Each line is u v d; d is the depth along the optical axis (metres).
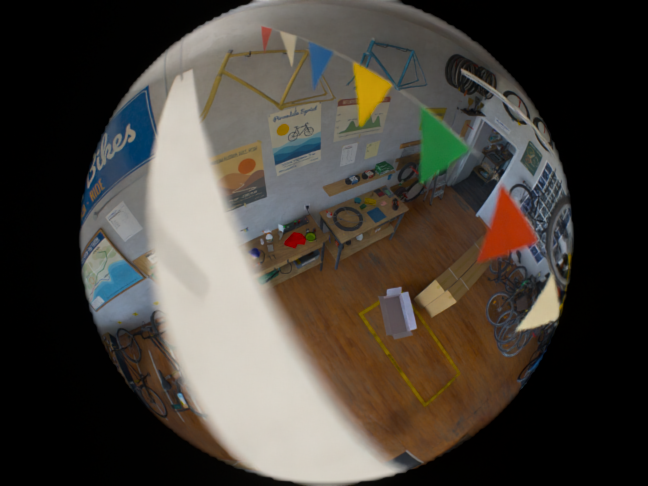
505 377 2.391
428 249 3.893
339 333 3.038
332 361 2.807
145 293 2.225
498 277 3.279
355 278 3.522
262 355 0.147
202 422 1.963
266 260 2.600
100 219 1.143
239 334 0.154
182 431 1.626
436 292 2.789
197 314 0.158
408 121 2.555
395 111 2.304
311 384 0.138
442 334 3.036
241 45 0.990
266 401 0.127
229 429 0.107
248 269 0.185
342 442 0.110
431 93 2.286
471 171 5.464
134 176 1.234
